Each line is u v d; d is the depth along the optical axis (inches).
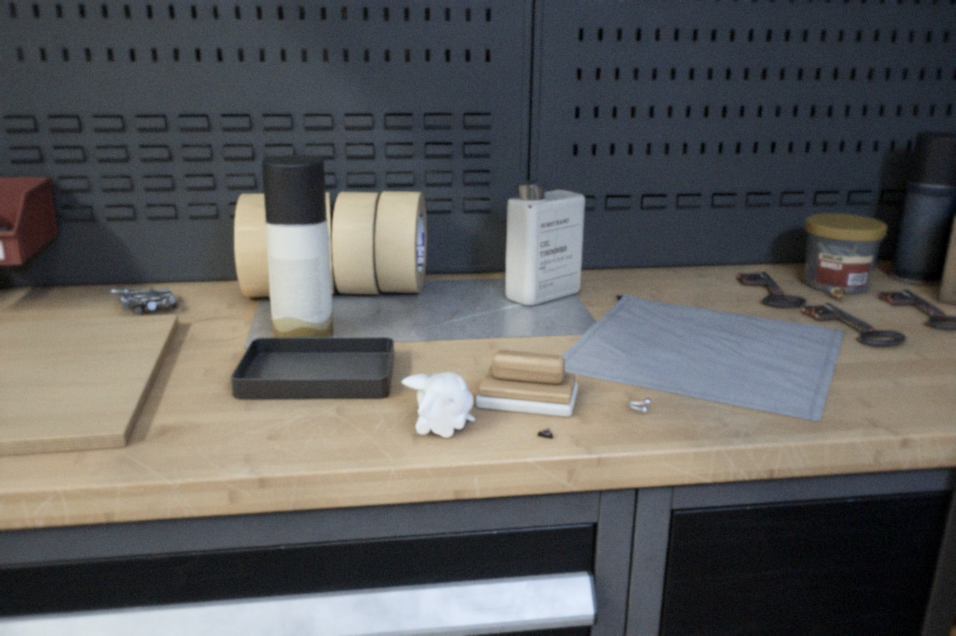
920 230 45.53
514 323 40.03
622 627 31.52
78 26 40.77
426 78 43.79
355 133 44.23
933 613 33.41
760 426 30.40
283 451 28.36
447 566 29.63
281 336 36.79
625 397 32.58
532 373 31.36
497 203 46.51
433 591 29.49
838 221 44.97
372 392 32.07
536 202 40.86
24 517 26.26
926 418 31.13
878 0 45.64
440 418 29.00
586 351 36.82
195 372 34.43
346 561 29.00
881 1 48.85
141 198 43.85
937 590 33.04
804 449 29.40
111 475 26.81
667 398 32.53
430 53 43.40
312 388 31.93
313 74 42.97
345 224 41.01
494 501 28.96
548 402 30.89
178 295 43.59
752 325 40.07
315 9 41.96
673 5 44.26
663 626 31.85
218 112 42.95
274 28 42.00
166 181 43.51
